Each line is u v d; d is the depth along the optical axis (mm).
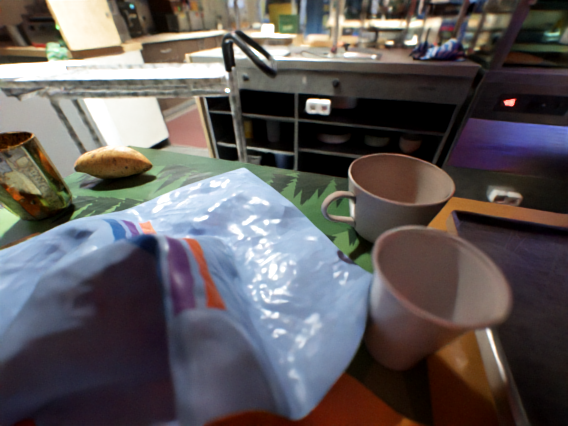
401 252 171
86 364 146
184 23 3621
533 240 259
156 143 2652
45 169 296
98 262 156
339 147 1584
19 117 1163
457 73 1065
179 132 2918
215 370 112
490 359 169
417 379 178
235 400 107
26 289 212
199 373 111
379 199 221
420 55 1159
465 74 1058
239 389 111
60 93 930
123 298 160
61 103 1200
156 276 169
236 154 2063
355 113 1515
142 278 166
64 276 151
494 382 160
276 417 162
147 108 2257
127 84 830
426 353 148
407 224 231
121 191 372
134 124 2162
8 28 1733
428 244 164
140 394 170
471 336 202
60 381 142
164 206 335
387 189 311
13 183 273
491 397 170
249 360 126
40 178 291
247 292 226
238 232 289
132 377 169
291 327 196
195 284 142
